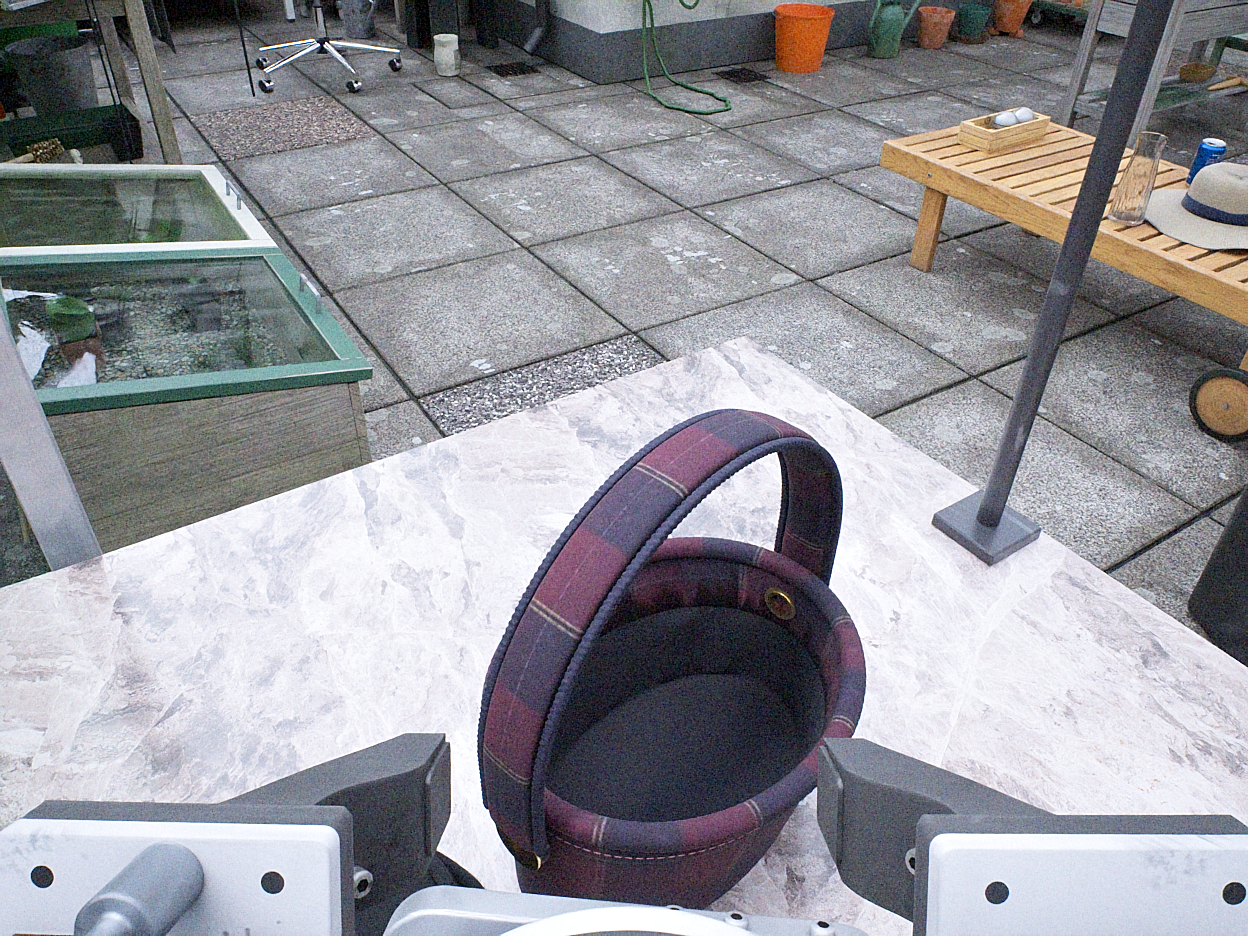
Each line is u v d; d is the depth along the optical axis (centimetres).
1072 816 12.2
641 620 58.0
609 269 275.3
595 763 56.4
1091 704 61.4
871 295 265.3
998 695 61.9
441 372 228.1
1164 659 64.6
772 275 274.4
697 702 60.2
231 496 175.7
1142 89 53.8
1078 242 59.4
